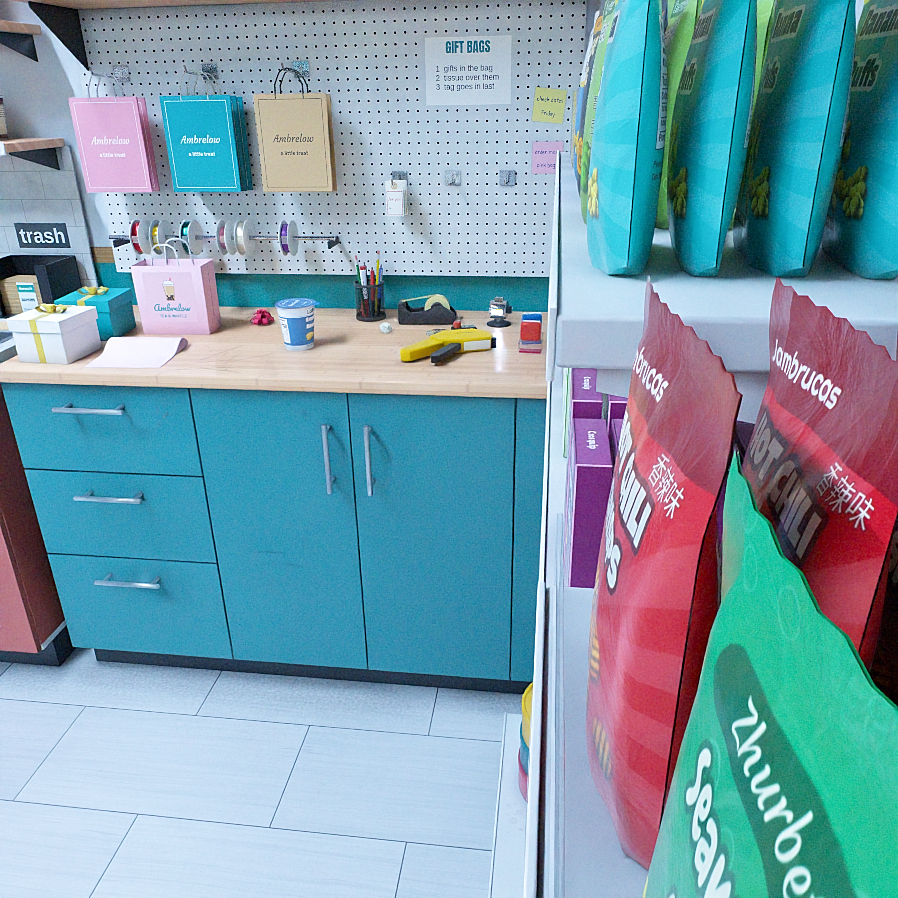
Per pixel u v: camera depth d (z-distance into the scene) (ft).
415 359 5.768
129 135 6.414
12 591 6.584
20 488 6.522
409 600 6.222
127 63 6.547
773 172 1.304
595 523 1.685
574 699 1.069
